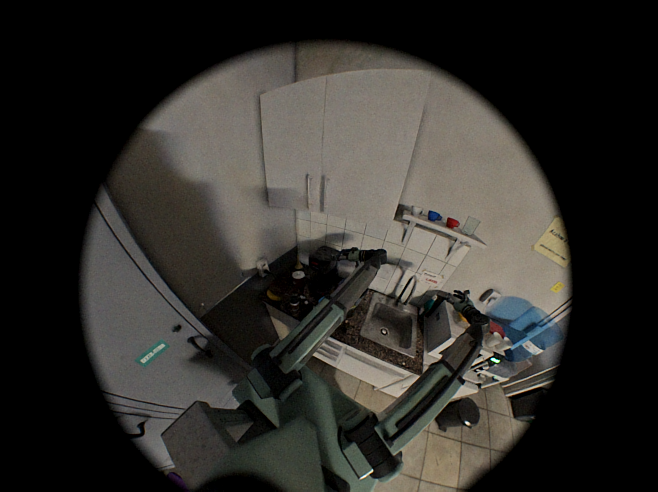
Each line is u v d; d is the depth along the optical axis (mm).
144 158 231
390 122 339
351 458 226
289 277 1250
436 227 572
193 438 155
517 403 914
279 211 931
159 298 207
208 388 386
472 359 296
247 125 459
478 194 490
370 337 867
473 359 295
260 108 453
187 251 498
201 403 211
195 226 492
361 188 539
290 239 1182
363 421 285
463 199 543
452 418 873
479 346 290
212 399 413
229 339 912
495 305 726
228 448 160
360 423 284
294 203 730
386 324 1146
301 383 357
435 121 400
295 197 704
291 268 1350
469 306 435
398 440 231
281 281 1204
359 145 433
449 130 395
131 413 157
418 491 609
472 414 769
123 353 151
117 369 140
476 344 289
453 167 485
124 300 148
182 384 289
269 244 978
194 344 289
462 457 738
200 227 514
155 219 342
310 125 444
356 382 1382
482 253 628
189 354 300
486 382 771
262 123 496
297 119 442
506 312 698
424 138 470
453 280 817
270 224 908
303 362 403
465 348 319
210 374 384
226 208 589
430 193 614
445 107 341
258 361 364
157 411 219
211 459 140
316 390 460
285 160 590
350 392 1304
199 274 587
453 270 776
